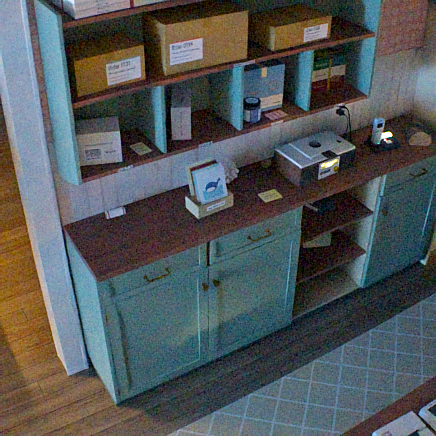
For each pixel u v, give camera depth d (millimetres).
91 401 2912
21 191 2513
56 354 3149
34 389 2958
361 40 2696
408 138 3123
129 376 2754
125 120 2466
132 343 2648
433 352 3157
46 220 2497
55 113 2187
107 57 2050
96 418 2831
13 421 2795
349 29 2626
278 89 2606
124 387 2766
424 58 3228
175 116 2369
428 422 1741
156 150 2363
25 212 2585
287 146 2871
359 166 2957
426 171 3117
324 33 2500
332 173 2872
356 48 2741
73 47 2093
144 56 2334
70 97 2004
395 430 1603
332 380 3022
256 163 2972
